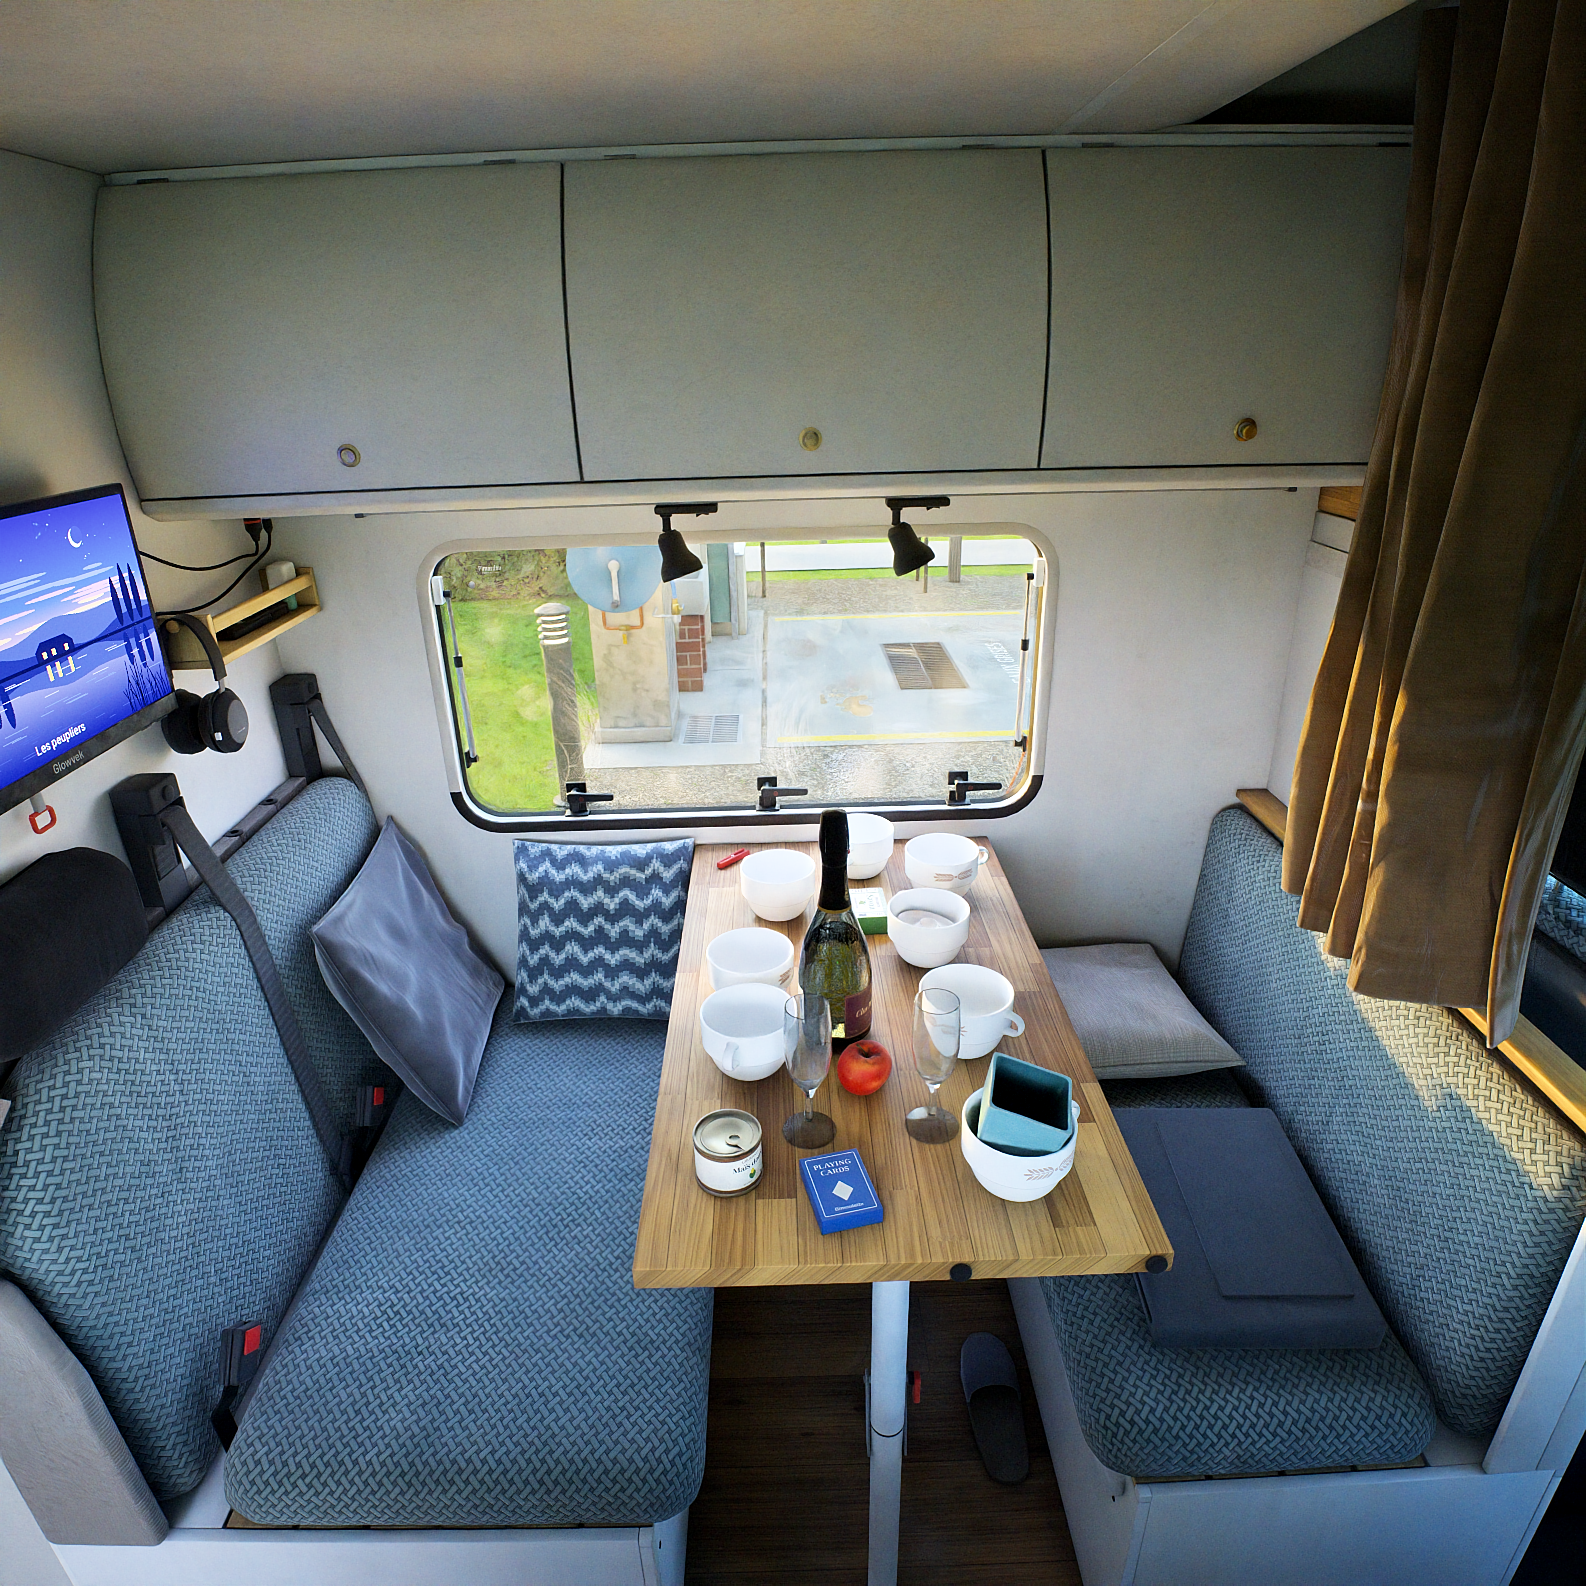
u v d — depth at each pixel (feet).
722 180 4.112
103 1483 3.422
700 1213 3.491
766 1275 3.289
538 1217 4.678
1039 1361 5.235
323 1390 3.867
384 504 4.462
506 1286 4.334
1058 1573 4.513
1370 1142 4.351
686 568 4.723
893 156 4.126
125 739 3.965
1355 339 4.175
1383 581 3.846
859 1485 4.921
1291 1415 3.688
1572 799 4.049
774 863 5.484
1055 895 6.360
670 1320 4.141
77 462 4.020
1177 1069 5.332
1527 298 2.981
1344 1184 4.524
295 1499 3.573
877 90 3.408
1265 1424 3.674
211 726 4.437
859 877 5.659
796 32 2.770
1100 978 5.855
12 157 3.651
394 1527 3.671
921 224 4.098
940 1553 4.613
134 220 4.111
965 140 4.147
